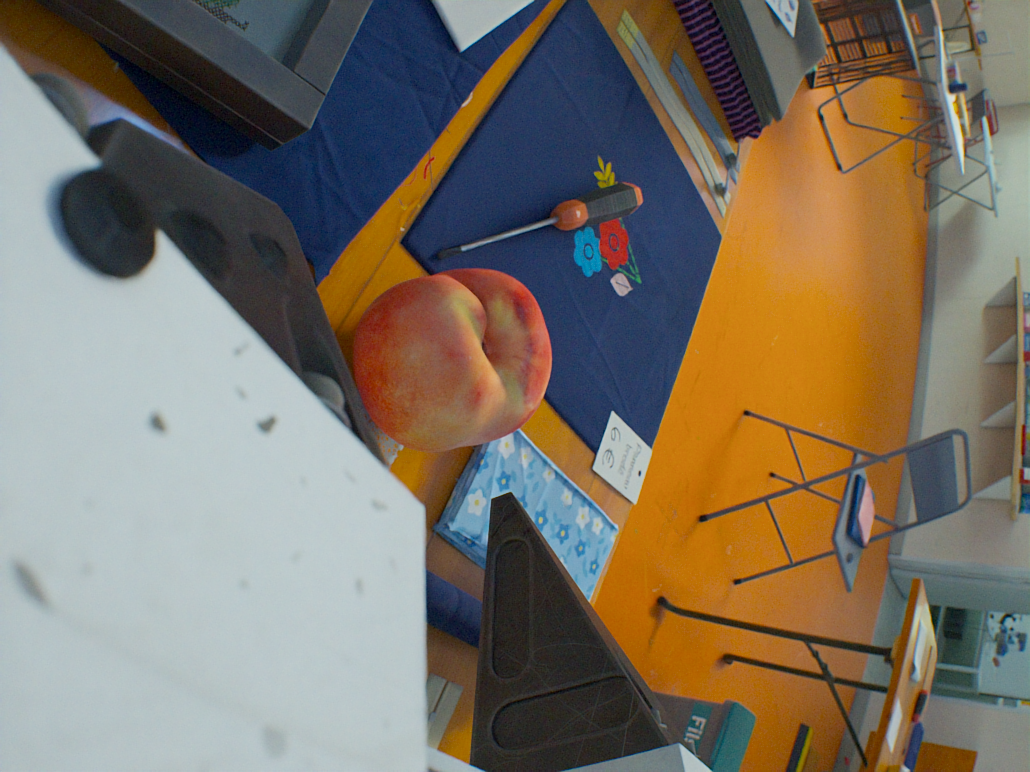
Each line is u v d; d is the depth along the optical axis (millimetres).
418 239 355
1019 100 5817
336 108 312
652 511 1962
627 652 1882
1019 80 5639
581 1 462
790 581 2860
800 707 3104
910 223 5083
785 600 2824
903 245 4792
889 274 4346
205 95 251
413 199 353
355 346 298
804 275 2950
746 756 2608
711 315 2236
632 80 508
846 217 3534
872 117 4231
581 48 460
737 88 614
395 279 345
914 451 1913
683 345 559
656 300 527
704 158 593
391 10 334
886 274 4271
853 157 3734
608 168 481
